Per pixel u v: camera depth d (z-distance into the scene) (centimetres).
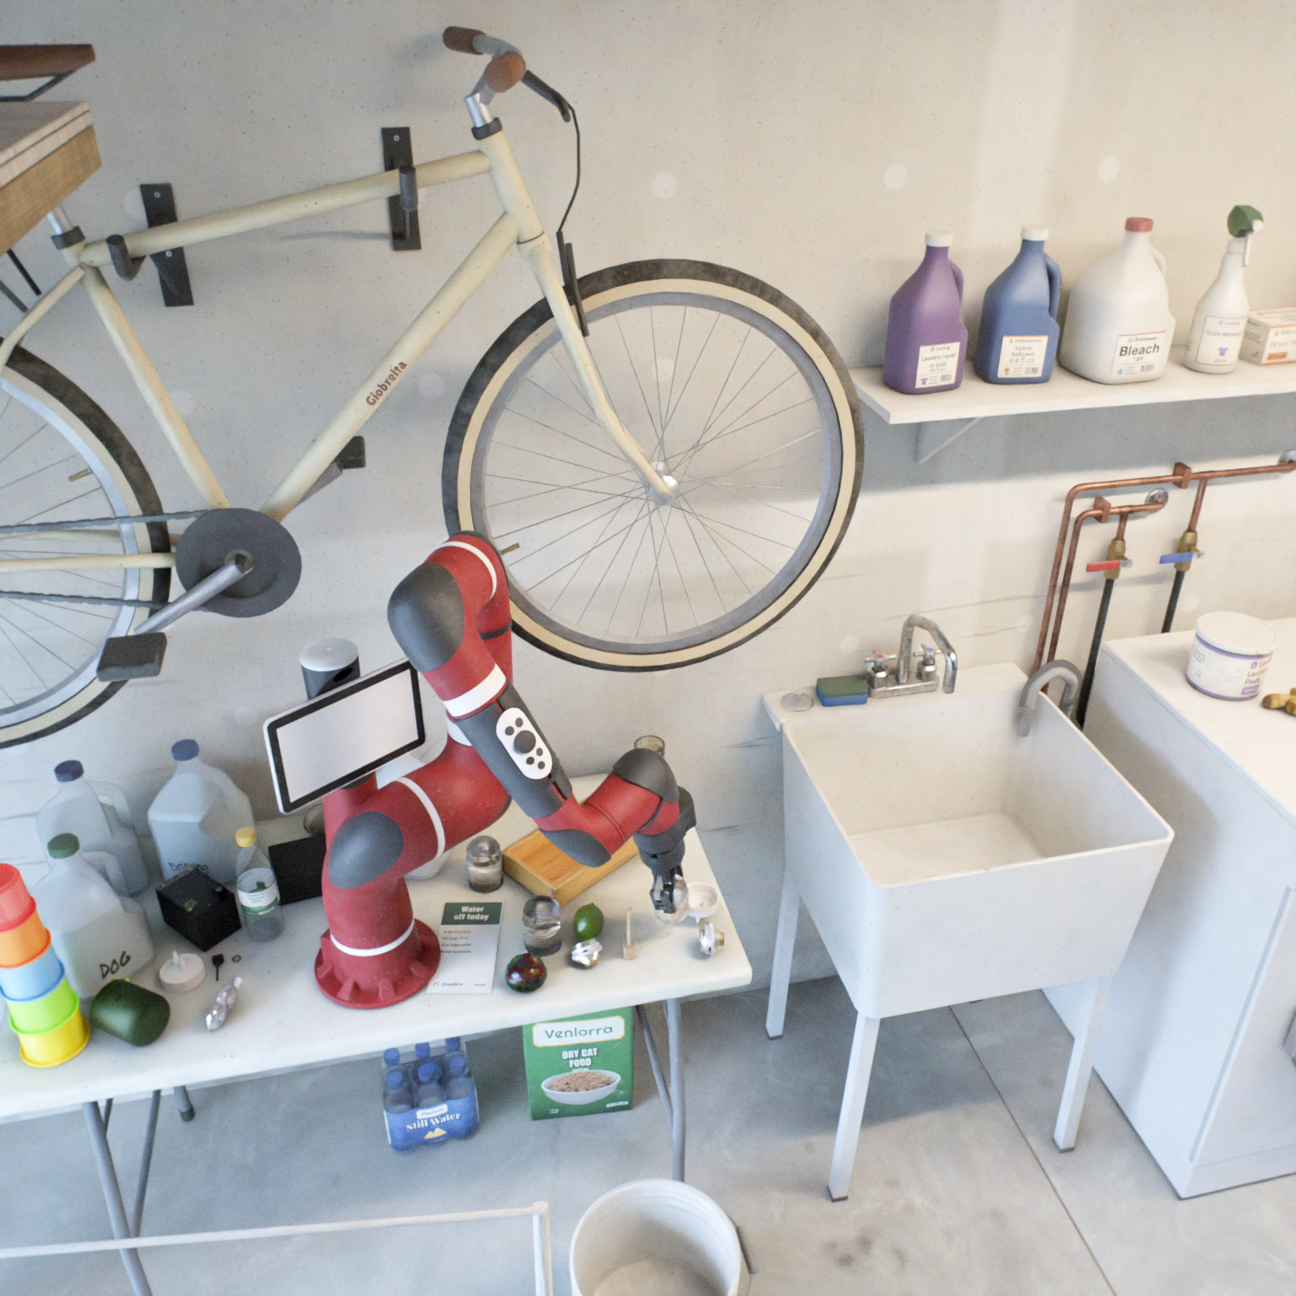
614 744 245.6
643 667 195.7
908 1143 255.1
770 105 189.7
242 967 198.6
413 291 191.4
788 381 214.2
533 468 211.2
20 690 209.9
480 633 170.7
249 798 231.9
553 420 207.6
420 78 176.4
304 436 199.0
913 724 245.1
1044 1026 283.0
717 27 182.2
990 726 250.1
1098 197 210.2
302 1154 252.3
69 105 107.3
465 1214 100.0
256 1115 260.7
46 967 174.4
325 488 204.3
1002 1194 244.7
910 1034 280.8
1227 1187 244.4
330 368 194.4
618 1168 249.6
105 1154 197.4
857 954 210.1
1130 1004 252.9
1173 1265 231.6
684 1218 219.4
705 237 197.8
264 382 193.1
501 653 174.0
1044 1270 230.7
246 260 183.4
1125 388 205.2
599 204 191.3
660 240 196.4
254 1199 243.2
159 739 221.0
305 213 150.7
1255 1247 234.9
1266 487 251.2
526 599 185.6
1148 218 200.9
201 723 221.3
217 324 187.1
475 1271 230.1
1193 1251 234.1
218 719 221.7
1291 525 258.0
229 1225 238.2
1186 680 234.4
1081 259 215.4
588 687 237.1
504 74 121.4
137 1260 207.3
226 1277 228.9
